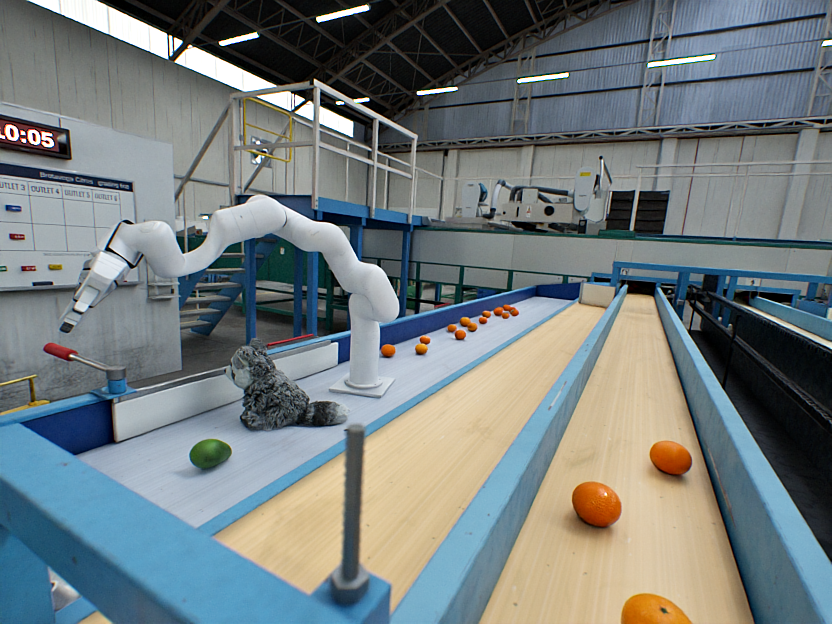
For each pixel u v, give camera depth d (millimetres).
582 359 1035
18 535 265
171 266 961
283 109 16220
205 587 197
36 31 9667
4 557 320
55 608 475
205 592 194
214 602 189
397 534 514
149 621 195
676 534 549
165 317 4037
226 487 781
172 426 1007
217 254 1006
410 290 9084
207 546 222
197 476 810
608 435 839
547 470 689
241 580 202
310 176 17997
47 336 3240
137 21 11483
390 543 498
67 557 232
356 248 4320
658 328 2197
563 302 4118
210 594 193
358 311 1289
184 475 811
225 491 769
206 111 13514
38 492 257
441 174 20043
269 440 970
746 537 495
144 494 745
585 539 528
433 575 327
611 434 845
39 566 341
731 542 547
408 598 304
